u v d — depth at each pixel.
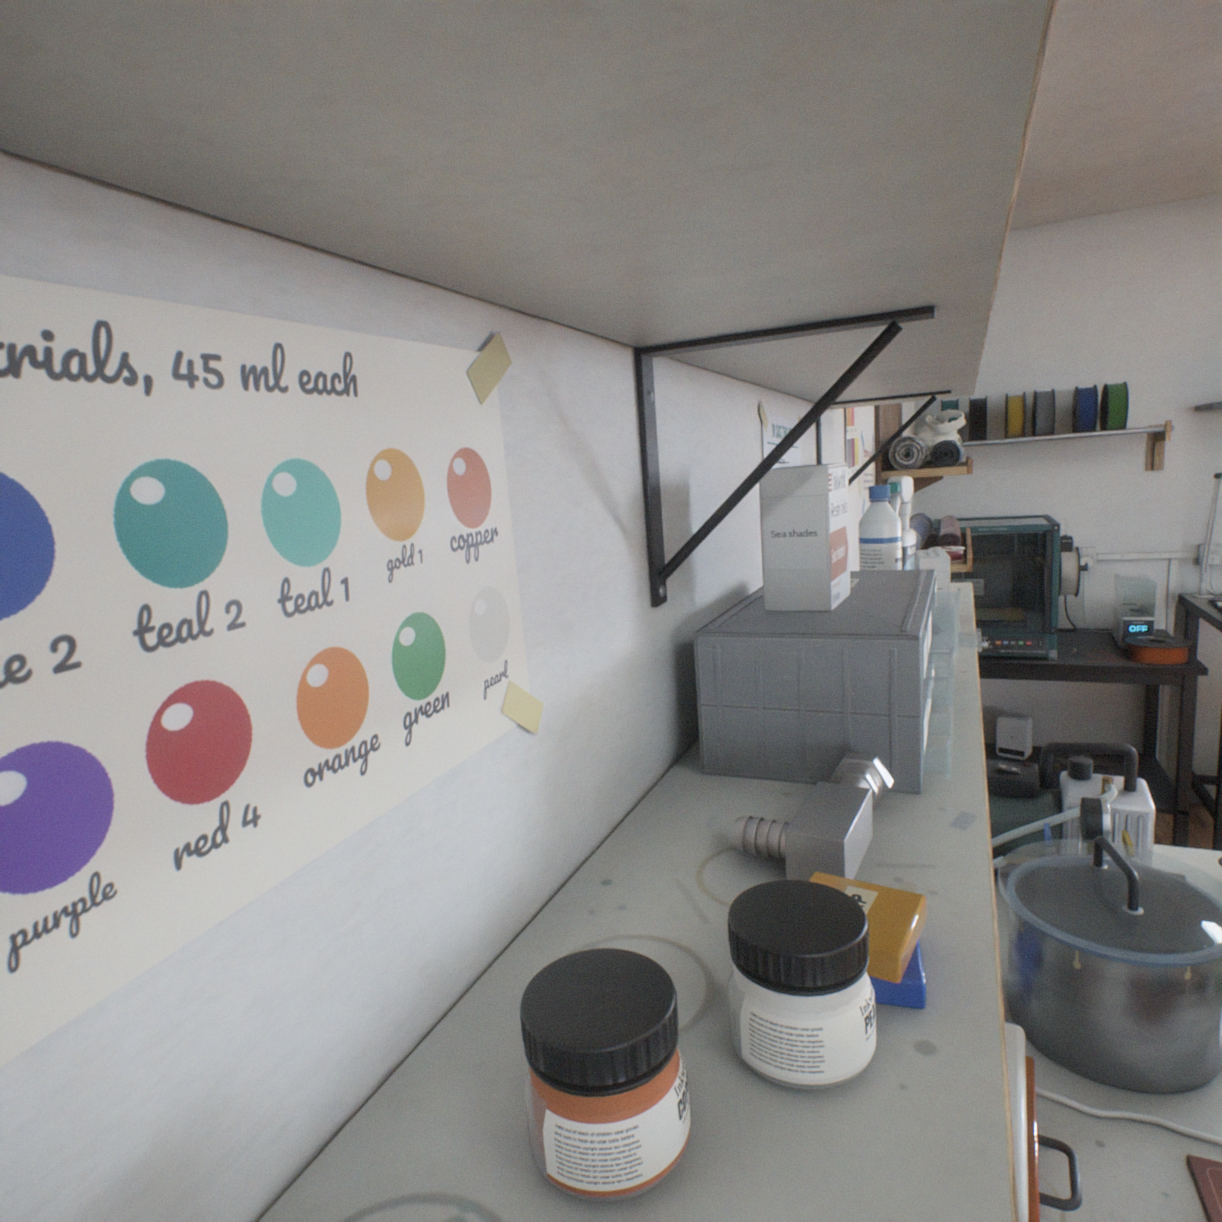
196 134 0.168
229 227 0.225
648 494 0.517
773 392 0.875
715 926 0.364
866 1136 0.246
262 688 0.235
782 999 0.261
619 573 0.484
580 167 0.202
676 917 0.374
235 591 0.226
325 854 0.261
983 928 0.348
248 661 0.230
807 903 0.285
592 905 0.390
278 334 0.239
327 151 0.181
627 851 0.443
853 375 0.459
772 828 0.408
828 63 0.158
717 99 0.170
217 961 0.223
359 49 0.141
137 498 0.200
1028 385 3.247
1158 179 2.672
